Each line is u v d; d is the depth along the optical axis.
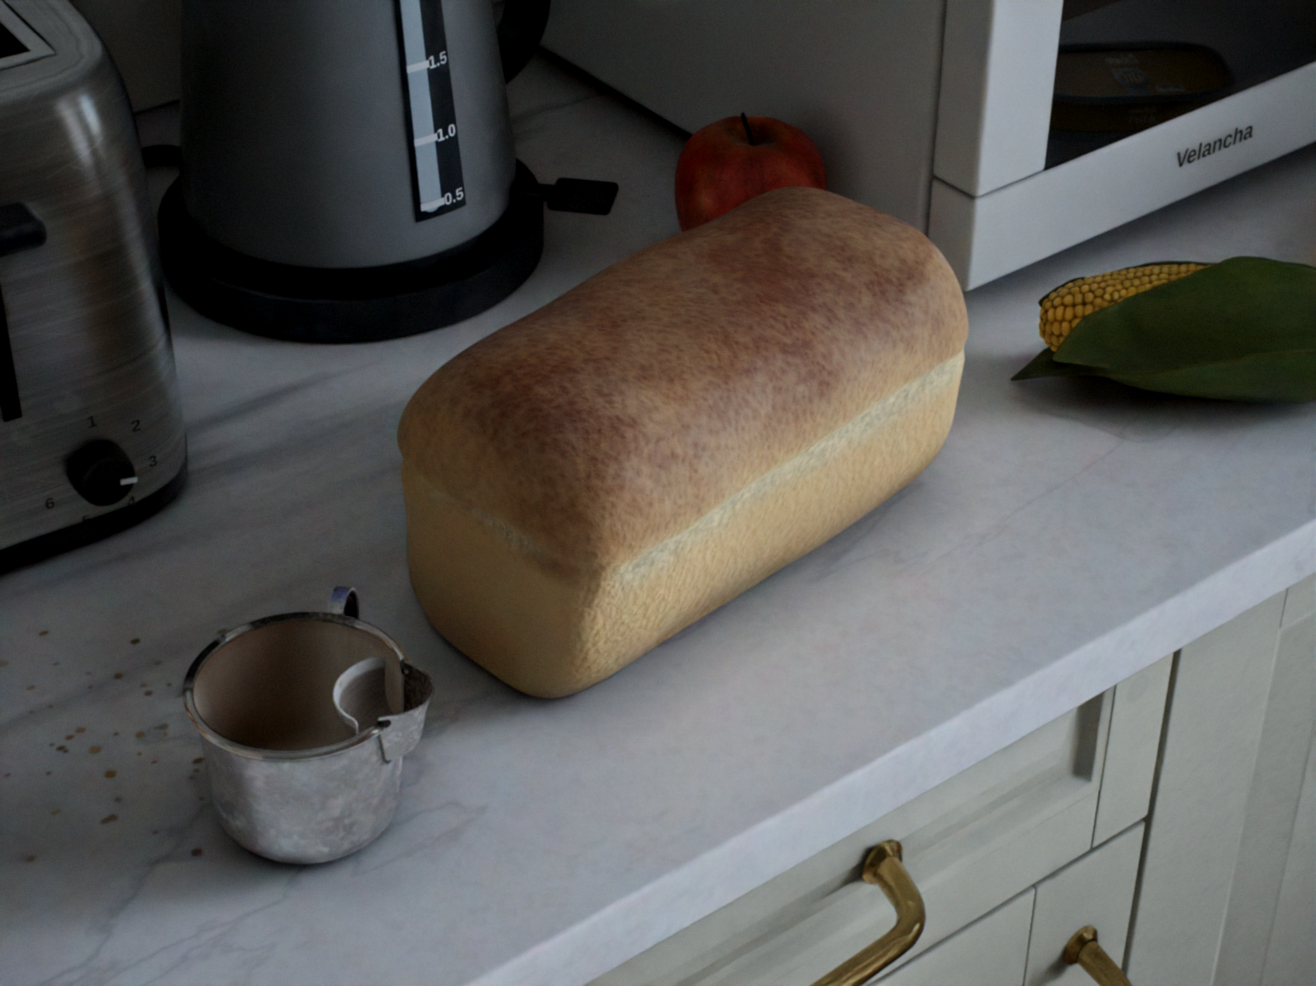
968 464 1.042
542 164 1.258
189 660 0.932
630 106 1.312
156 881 0.835
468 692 0.917
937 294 0.953
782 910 0.969
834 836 0.892
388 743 0.820
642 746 0.893
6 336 0.914
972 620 0.955
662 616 0.901
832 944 1.004
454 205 1.112
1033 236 1.140
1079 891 1.114
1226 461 1.045
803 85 1.168
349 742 0.803
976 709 0.913
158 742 0.893
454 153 1.102
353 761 0.812
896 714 0.909
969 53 1.069
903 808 0.999
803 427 0.905
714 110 1.232
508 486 0.856
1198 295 1.047
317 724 0.880
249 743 0.873
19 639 0.941
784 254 0.941
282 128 1.076
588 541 0.845
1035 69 1.085
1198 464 1.043
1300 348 1.041
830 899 0.993
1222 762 1.144
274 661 0.863
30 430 0.942
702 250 0.939
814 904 0.982
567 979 0.830
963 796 1.017
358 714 0.834
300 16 1.050
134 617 0.953
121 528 1.000
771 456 0.896
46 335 0.926
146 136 1.280
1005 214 1.119
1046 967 1.128
